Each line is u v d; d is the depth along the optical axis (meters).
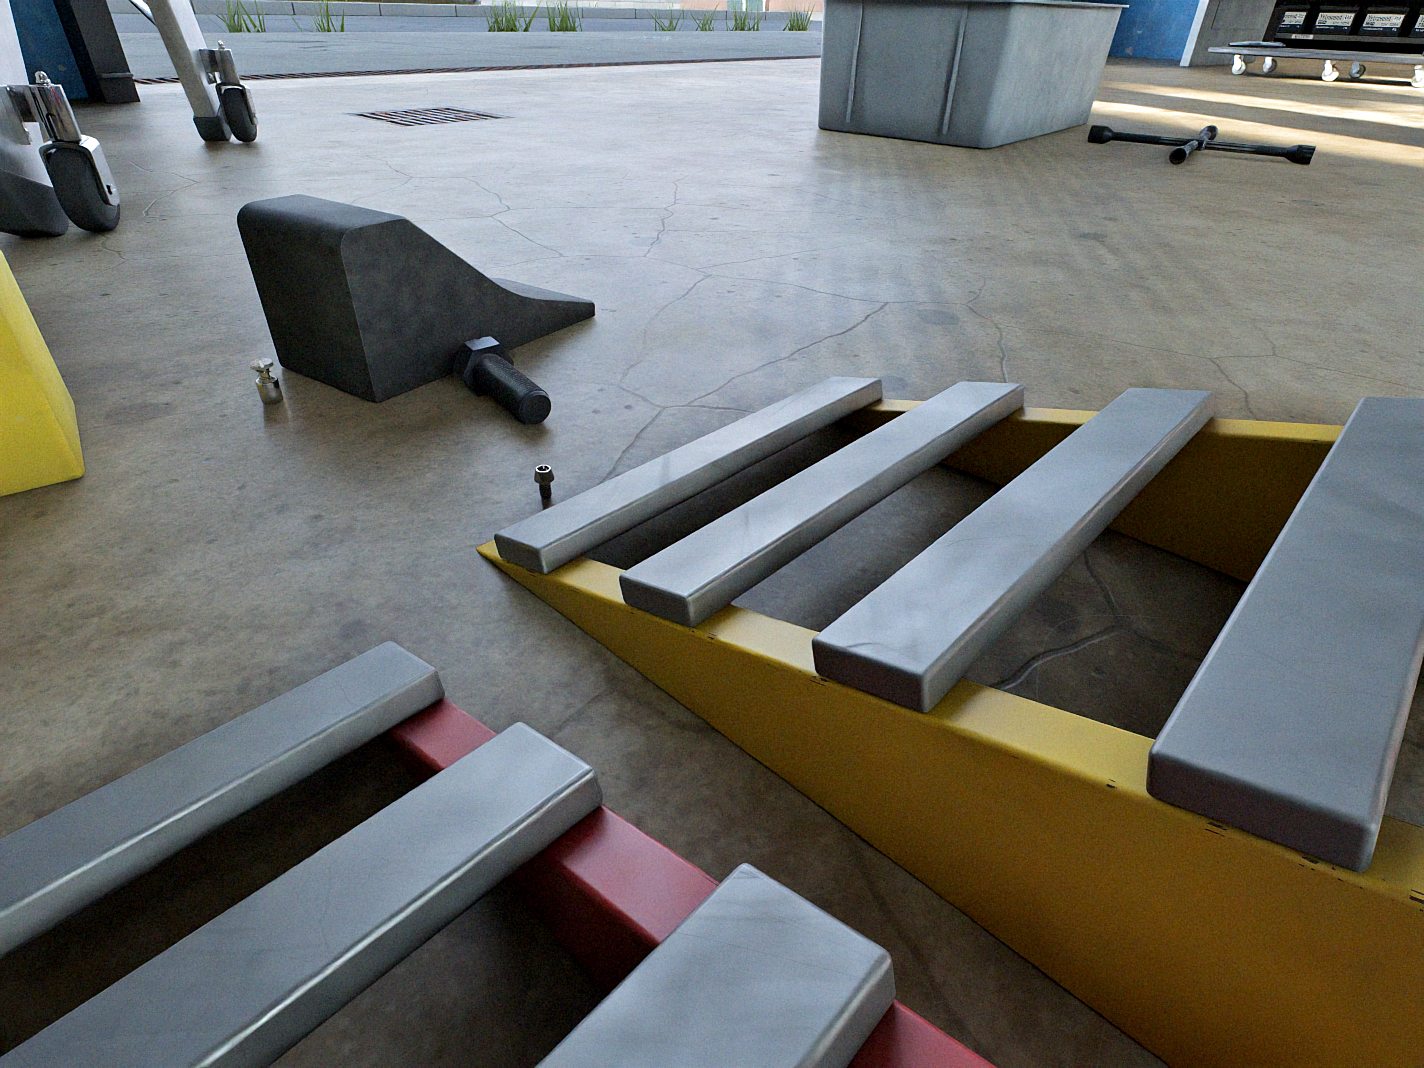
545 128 1.466
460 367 0.462
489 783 0.188
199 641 0.291
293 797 0.235
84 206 0.733
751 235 0.822
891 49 1.388
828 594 0.323
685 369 0.517
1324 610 0.181
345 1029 0.183
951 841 0.200
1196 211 0.978
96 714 0.260
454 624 0.302
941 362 0.538
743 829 0.230
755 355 0.541
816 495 0.299
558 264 0.715
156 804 0.204
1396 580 0.187
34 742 0.250
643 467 0.368
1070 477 0.274
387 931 0.155
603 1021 0.128
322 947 0.152
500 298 0.512
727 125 1.565
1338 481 0.237
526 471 0.401
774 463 0.414
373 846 0.175
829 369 0.523
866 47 1.414
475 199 0.937
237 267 0.684
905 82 1.398
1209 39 3.746
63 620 0.298
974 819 0.191
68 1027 0.145
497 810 0.179
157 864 0.198
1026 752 0.173
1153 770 0.152
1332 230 0.907
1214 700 0.160
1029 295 0.671
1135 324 0.614
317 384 0.484
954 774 0.190
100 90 1.619
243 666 0.280
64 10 1.572
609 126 1.510
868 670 0.196
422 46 3.769
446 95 1.912
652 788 0.241
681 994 0.130
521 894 0.206
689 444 0.389
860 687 0.201
